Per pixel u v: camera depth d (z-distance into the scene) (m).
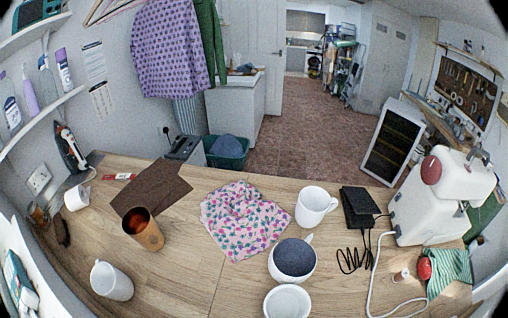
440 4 0.545
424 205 0.277
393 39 2.013
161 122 1.386
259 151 2.180
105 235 0.396
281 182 0.574
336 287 0.312
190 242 0.415
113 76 0.788
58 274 0.207
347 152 2.157
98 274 0.248
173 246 0.402
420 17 1.309
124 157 0.685
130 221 0.354
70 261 0.294
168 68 0.844
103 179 0.574
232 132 2.079
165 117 1.430
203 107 2.161
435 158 0.243
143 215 0.379
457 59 0.894
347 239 0.406
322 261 0.368
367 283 0.303
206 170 0.621
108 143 0.861
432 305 0.178
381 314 0.229
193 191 0.547
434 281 0.231
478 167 0.182
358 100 2.999
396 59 2.231
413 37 1.770
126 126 0.997
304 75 5.292
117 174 0.595
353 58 3.085
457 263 0.219
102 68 0.685
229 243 0.414
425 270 0.249
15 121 0.201
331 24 3.546
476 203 0.212
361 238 0.402
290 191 0.544
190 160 1.395
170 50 0.775
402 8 1.456
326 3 3.072
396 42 2.024
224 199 0.498
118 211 0.468
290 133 2.493
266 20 1.971
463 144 0.838
